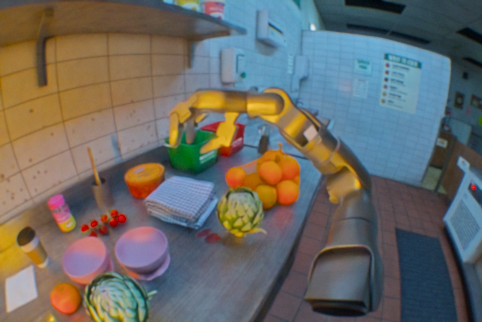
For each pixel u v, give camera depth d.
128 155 0.730
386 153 2.462
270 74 1.770
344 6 2.667
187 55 0.853
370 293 0.128
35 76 0.318
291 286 1.176
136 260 0.376
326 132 0.276
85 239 0.354
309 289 0.155
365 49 2.056
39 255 0.274
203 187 0.561
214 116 1.189
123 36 0.540
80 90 0.477
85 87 0.490
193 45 0.863
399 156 2.358
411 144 2.192
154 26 0.536
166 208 0.491
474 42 1.351
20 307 0.160
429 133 1.970
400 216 1.756
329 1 2.609
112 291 0.197
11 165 0.308
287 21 1.848
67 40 0.366
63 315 0.205
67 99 0.445
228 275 0.374
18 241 0.228
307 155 0.296
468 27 1.100
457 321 0.497
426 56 1.588
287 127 0.276
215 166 0.846
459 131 3.031
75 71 0.437
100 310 0.165
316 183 0.726
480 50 1.416
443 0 0.977
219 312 0.294
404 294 0.922
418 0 1.371
